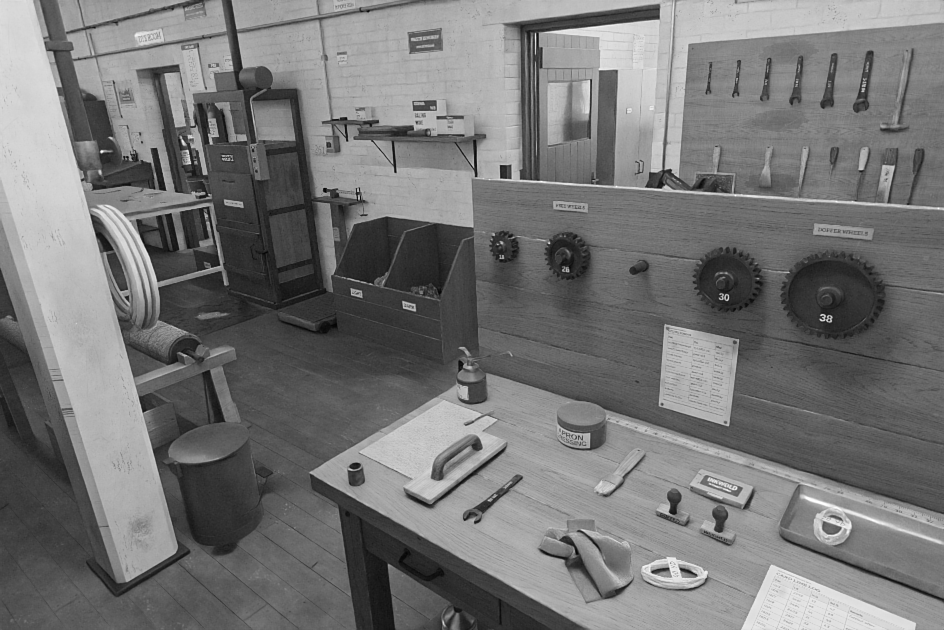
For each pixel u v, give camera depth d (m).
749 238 1.279
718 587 1.057
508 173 4.041
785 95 2.871
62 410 2.055
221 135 5.918
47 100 1.841
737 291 1.309
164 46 6.244
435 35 4.062
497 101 3.914
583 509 1.267
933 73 2.513
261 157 4.807
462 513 1.272
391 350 4.347
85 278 2.013
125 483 2.245
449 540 1.198
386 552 1.408
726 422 1.433
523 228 1.639
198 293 5.844
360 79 4.628
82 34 7.347
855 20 2.639
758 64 2.903
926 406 1.166
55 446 3.134
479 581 1.138
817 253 1.188
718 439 1.462
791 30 2.797
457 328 4.114
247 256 5.321
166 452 3.210
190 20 5.820
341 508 1.468
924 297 1.116
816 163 2.874
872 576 1.065
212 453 2.411
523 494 1.324
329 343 4.521
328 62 4.794
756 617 0.993
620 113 5.041
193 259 7.114
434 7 4.004
